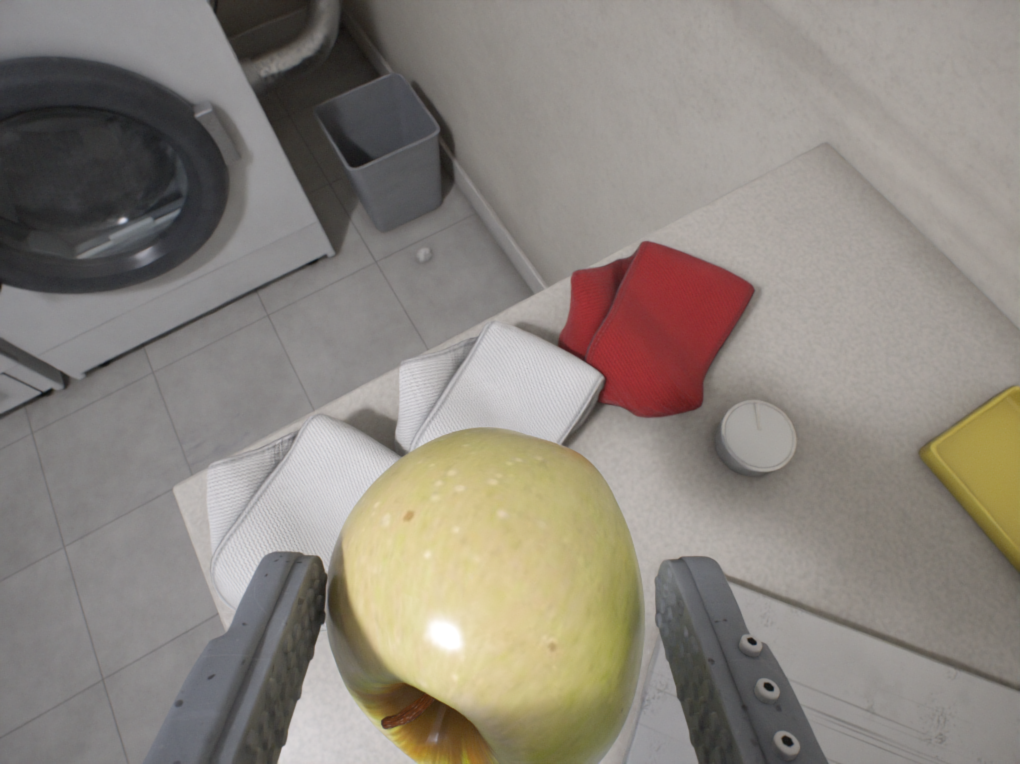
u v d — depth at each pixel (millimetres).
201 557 383
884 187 484
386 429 414
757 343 435
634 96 728
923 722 330
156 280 1270
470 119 1301
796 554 378
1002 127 383
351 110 1440
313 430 364
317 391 1398
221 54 958
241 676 88
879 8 415
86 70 845
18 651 1188
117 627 1204
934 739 327
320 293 1501
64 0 787
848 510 388
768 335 437
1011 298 434
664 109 689
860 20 432
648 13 631
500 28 956
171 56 920
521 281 1504
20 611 1218
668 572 114
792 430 387
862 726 330
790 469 399
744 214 479
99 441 1359
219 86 1000
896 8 405
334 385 1403
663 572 119
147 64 910
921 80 415
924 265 458
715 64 583
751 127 582
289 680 100
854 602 366
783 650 346
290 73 1521
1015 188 394
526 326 444
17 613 1217
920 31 399
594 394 377
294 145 1691
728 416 392
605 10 694
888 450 402
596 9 708
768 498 392
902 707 333
